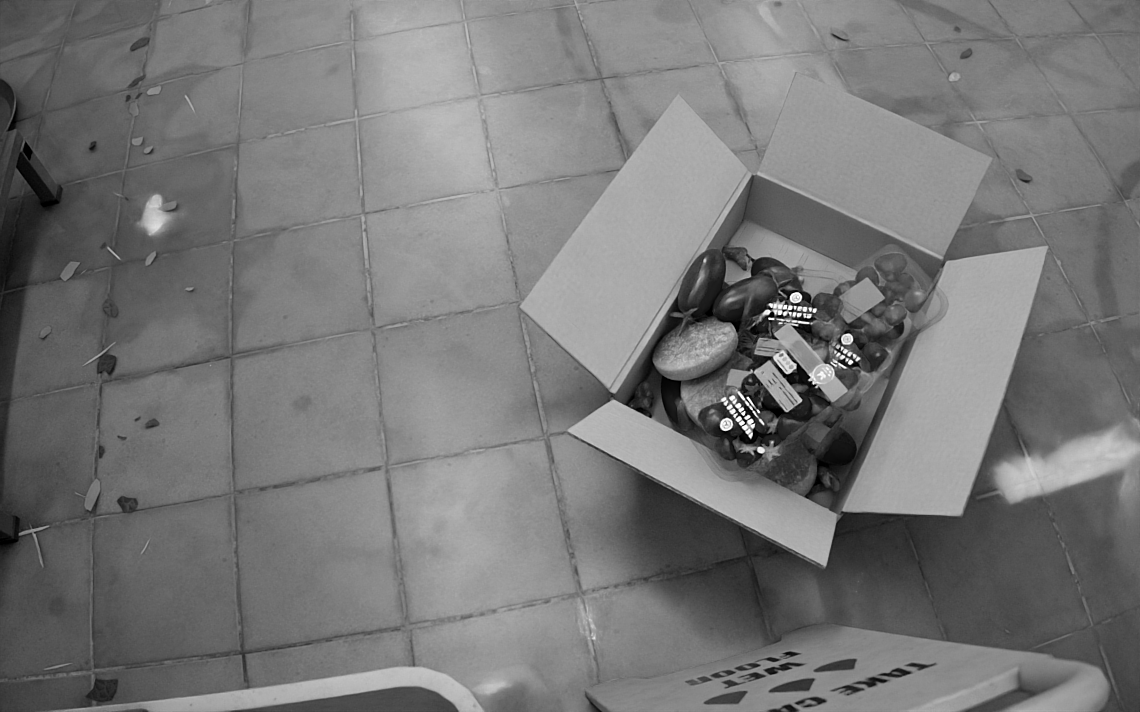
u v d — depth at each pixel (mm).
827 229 1119
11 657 878
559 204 1214
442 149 1267
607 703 725
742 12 1435
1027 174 1260
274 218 1204
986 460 1021
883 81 1355
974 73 1375
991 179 1253
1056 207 1228
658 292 991
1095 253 1186
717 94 1329
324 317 1120
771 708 517
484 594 941
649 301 983
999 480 1008
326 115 1307
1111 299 1145
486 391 1068
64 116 1326
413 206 1213
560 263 929
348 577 948
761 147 1273
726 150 1082
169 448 1023
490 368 1084
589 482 1009
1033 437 1036
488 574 953
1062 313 1131
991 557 959
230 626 914
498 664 902
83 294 1139
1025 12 1472
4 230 1202
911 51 1396
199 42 1409
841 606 934
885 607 932
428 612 930
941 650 536
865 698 465
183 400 1057
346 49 1386
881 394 1063
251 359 1088
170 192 1232
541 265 1162
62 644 891
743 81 1345
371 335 1107
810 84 1035
